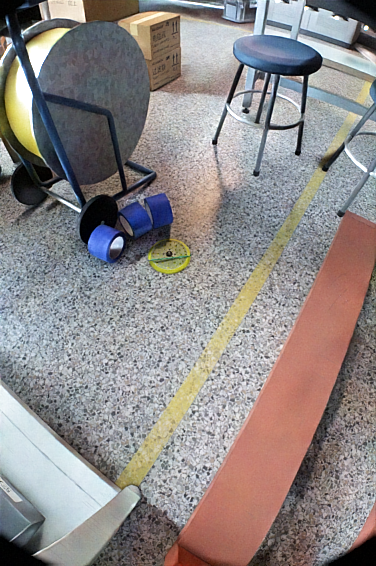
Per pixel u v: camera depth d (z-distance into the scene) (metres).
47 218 1.046
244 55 0.877
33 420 0.562
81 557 0.224
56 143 0.681
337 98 1.222
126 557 0.533
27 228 1.019
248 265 0.948
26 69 0.514
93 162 0.885
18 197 0.986
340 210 1.064
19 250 0.965
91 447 0.658
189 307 0.863
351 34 2.098
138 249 0.975
